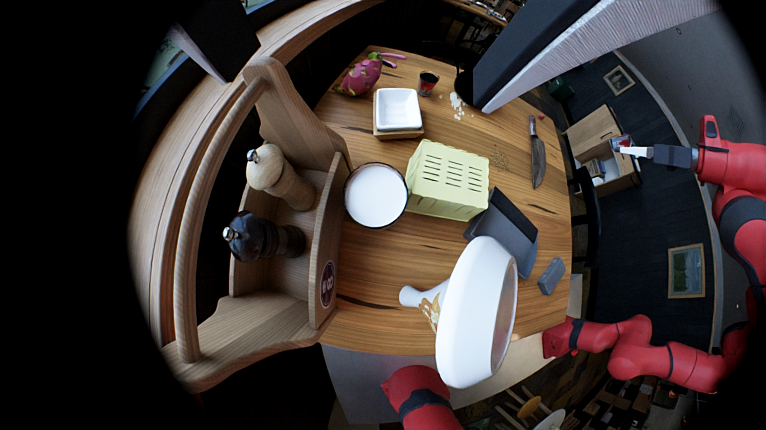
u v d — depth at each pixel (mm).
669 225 809
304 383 238
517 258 361
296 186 167
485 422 663
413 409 157
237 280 85
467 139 399
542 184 467
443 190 238
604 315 1234
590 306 1467
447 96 419
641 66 2659
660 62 1320
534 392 920
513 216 383
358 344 197
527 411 591
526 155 472
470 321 112
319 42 218
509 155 441
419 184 227
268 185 109
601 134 1482
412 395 195
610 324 302
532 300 352
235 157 125
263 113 94
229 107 76
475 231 339
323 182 241
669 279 654
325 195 166
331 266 194
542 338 456
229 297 66
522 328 321
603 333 292
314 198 224
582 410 827
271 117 104
